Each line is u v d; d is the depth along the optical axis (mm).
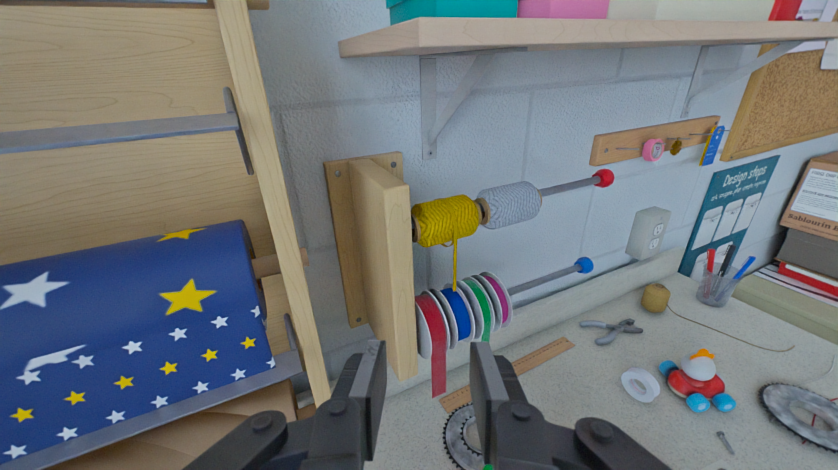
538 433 84
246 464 76
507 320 501
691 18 395
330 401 96
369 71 432
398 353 440
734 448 531
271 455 83
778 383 611
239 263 263
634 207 809
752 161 977
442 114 450
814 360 673
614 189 748
